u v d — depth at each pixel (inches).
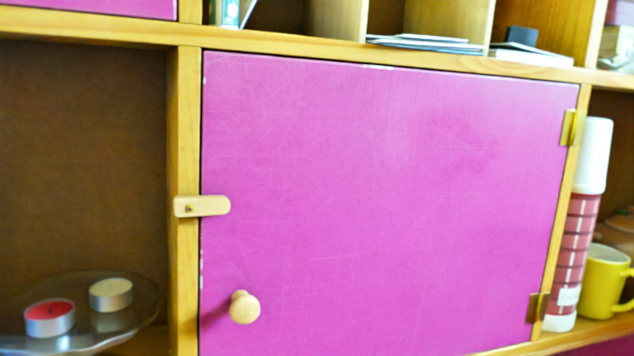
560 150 19.64
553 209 20.34
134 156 19.00
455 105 16.95
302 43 14.15
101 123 18.23
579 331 23.29
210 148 13.87
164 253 20.44
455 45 15.90
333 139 15.37
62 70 17.27
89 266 19.33
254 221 14.98
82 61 17.46
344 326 17.39
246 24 19.48
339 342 17.48
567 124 19.36
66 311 15.28
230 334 15.61
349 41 14.77
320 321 16.91
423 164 17.02
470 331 20.13
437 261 18.41
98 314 19.95
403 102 16.07
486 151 18.05
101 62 17.71
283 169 14.94
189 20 12.76
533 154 19.07
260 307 15.81
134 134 18.80
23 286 18.51
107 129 18.36
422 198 17.38
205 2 18.65
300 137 14.90
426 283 18.47
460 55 16.48
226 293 15.20
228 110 13.81
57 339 19.37
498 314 20.57
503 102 17.80
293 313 16.38
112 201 19.08
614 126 29.96
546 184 19.79
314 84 14.66
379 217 16.83
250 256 15.22
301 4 20.17
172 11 12.51
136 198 19.43
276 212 15.20
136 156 19.03
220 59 13.37
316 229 15.93
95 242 19.20
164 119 19.11
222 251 14.80
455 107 16.98
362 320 17.66
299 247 15.84
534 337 21.91
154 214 19.87
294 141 14.86
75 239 18.86
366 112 15.61
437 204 17.72
